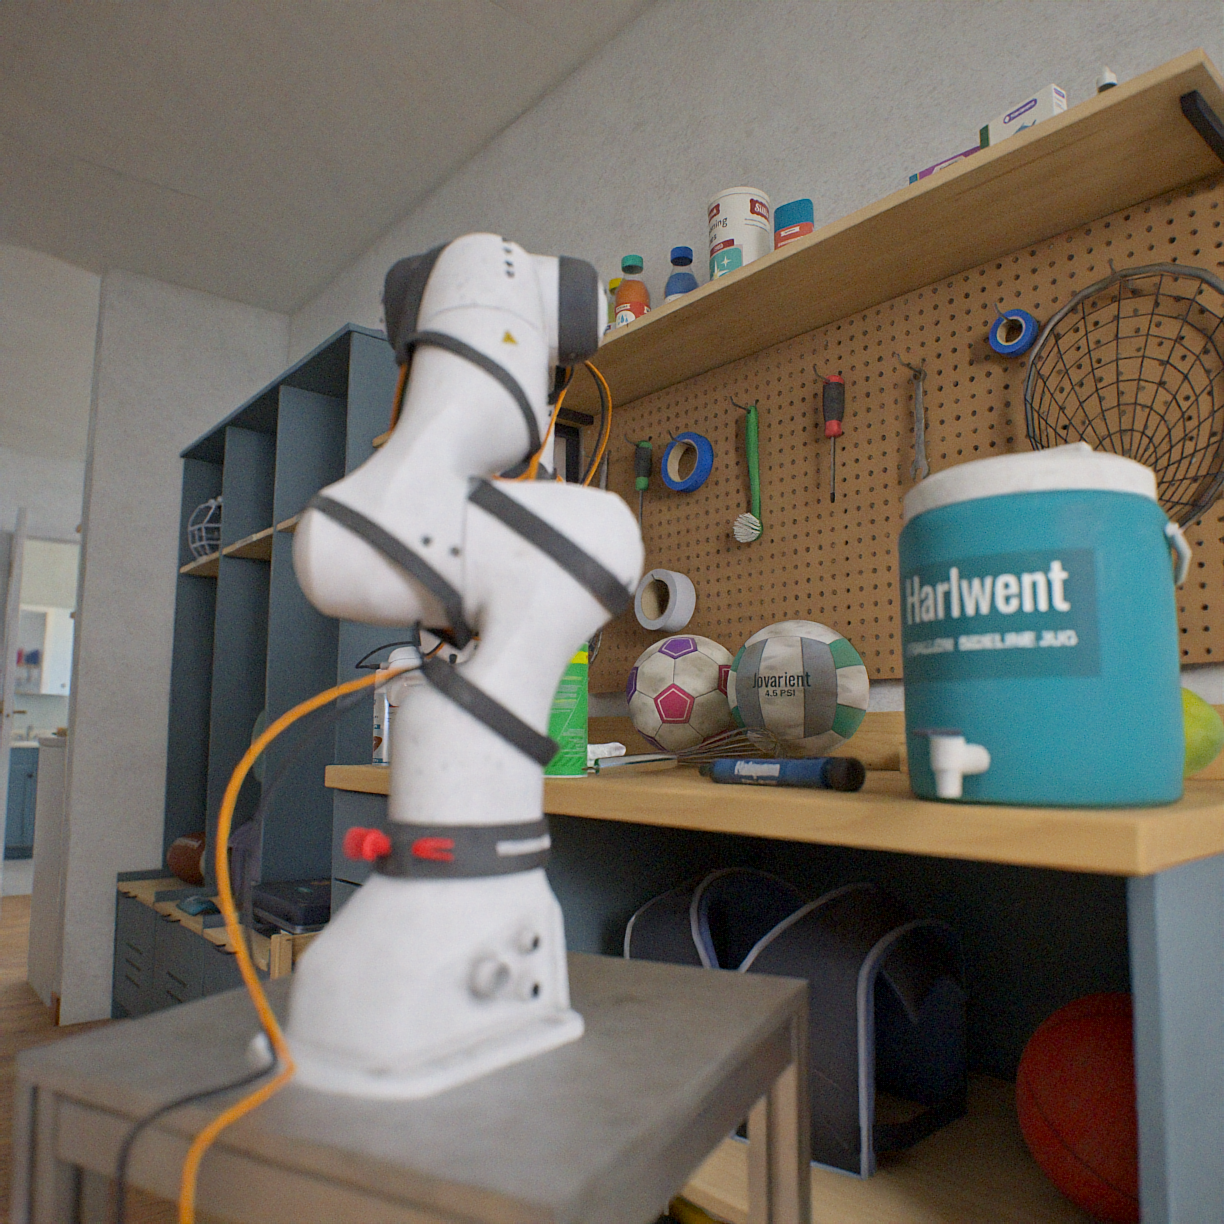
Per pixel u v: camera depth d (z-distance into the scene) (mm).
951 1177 966
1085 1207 830
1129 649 705
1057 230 1261
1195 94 968
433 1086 517
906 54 1516
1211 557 1095
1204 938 689
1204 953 687
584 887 1343
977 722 733
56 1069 546
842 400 1507
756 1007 679
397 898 596
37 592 7189
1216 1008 695
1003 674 723
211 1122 484
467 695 631
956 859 1322
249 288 3372
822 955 1030
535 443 752
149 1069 544
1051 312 1268
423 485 663
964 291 1373
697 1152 535
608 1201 436
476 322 725
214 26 2088
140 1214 1757
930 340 1411
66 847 2978
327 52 2179
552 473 1053
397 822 637
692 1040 606
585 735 1230
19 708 7037
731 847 1548
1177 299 1171
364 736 2172
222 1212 477
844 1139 982
